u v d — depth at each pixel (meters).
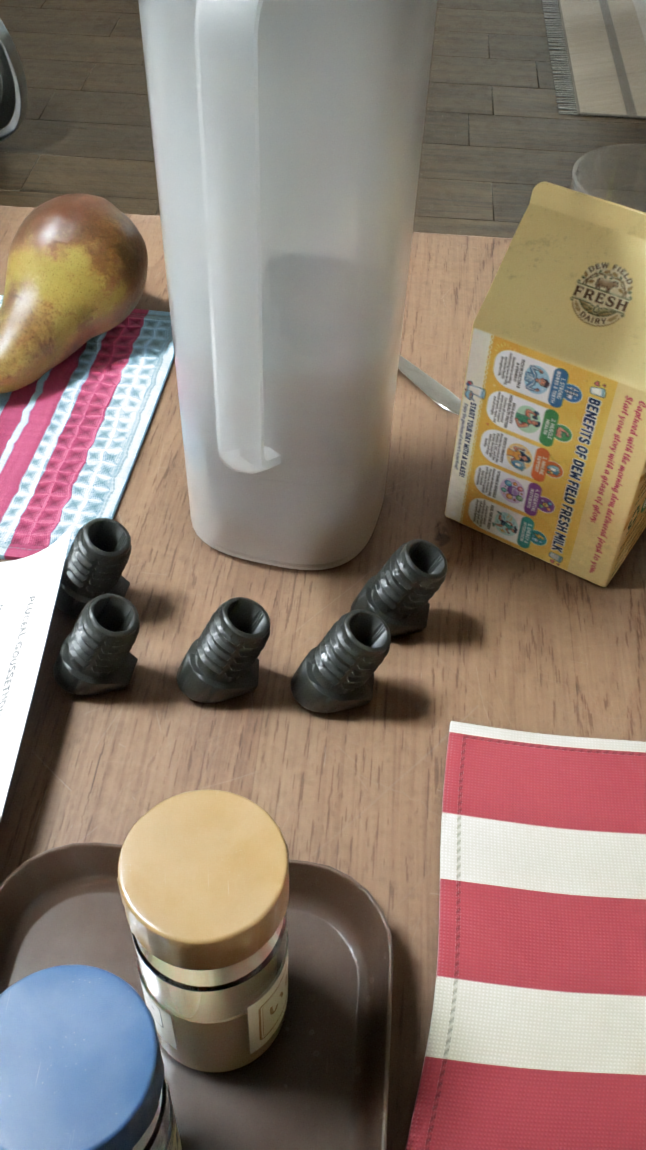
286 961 0.308
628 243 0.409
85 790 0.400
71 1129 0.232
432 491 0.514
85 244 0.539
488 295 0.427
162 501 0.506
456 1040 0.336
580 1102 0.327
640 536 0.497
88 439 0.530
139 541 0.488
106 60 2.537
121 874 0.272
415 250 0.661
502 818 0.392
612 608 0.467
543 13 2.797
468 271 0.647
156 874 0.272
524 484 0.462
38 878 0.362
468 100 2.433
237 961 0.272
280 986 0.309
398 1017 0.346
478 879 0.375
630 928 0.366
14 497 0.501
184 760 0.410
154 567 0.477
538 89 2.481
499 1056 0.334
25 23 2.676
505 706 0.430
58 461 0.519
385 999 0.331
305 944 0.358
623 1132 0.322
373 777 0.406
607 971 0.355
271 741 0.416
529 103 2.430
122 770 0.406
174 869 0.273
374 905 0.351
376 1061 0.324
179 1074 0.329
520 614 0.463
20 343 0.535
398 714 0.426
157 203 2.091
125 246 0.549
